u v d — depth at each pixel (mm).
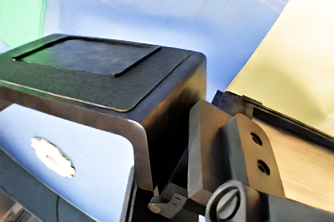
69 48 129
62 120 336
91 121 81
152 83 97
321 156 121
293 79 174
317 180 103
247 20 162
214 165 69
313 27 144
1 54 121
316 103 166
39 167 512
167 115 91
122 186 387
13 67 104
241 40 173
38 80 93
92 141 337
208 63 195
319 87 163
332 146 129
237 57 182
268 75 180
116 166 353
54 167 451
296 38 154
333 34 141
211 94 213
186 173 88
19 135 449
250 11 157
